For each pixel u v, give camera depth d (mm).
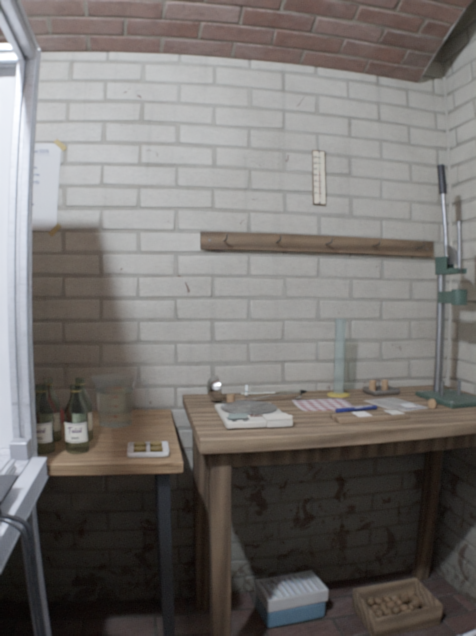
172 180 1634
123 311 1636
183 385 1688
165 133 1619
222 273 1683
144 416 1560
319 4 1423
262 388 1733
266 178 1686
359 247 1741
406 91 1760
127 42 1530
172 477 1699
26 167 933
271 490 1765
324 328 1759
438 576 1830
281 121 1682
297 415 1382
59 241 1584
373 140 1749
